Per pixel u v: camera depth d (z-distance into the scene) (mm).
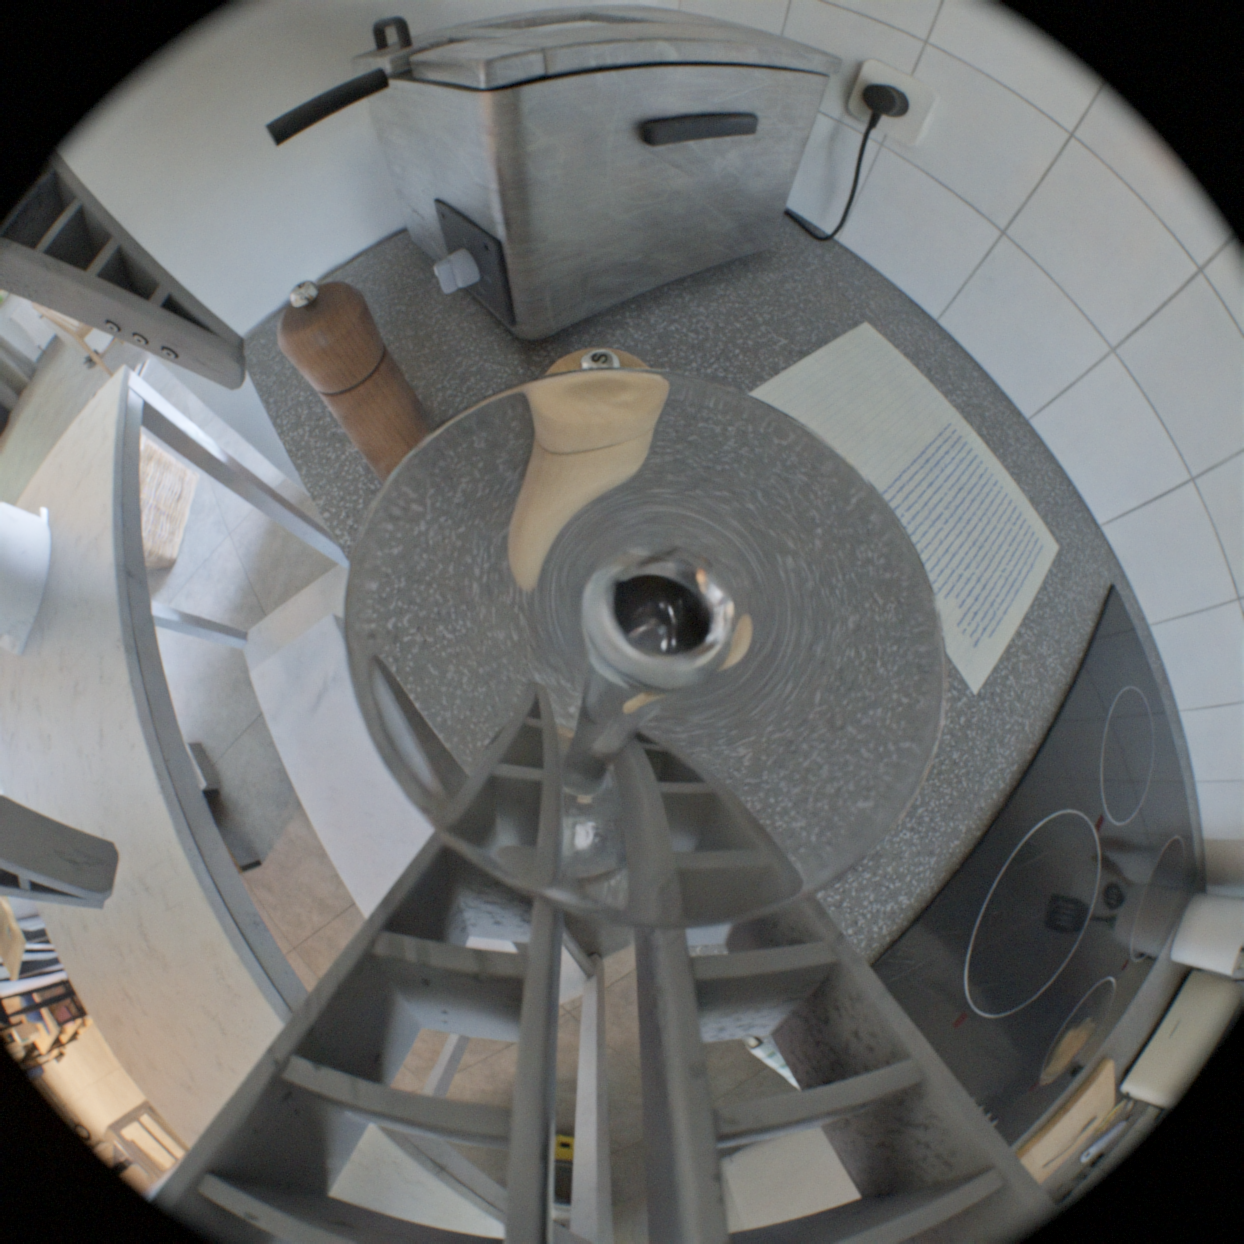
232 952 221
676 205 261
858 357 356
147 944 211
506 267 256
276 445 533
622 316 354
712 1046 1014
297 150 218
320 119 131
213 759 1119
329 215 315
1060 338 259
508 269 257
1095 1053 207
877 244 359
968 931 261
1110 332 202
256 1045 203
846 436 338
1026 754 295
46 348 1530
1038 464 349
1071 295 216
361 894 852
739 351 350
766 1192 626
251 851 1074
